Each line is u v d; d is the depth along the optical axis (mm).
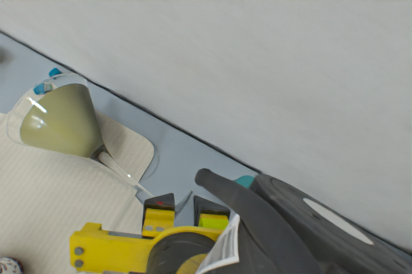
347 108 122
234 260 57
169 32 144
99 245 144
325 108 133
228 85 167
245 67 139
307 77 119
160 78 213
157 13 132
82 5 162
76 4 165
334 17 82
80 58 272
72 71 329
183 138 313
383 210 218
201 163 306
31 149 288
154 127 314
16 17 256
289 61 116
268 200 55
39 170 281
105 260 147
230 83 163
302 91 131
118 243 145
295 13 90
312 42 98
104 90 324
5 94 309
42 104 205
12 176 276
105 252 146
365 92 106
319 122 148
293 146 199
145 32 156
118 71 249
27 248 254
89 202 277
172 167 301
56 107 213
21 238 257
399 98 98
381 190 184
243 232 60
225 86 170
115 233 167
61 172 283
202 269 69
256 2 94
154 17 137
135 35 166
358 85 105
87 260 146
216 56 143
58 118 215
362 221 284
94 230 160
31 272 248
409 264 60
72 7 172
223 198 58
